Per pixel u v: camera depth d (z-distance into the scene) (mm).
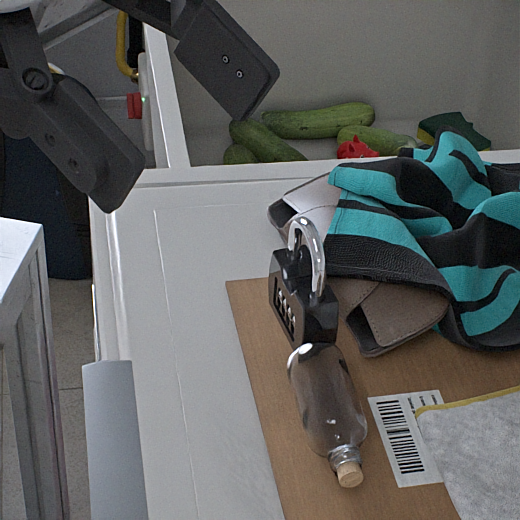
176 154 1090
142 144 2470
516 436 748
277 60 1622
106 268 883
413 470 729
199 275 862
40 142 401
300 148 1659
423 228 864
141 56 2049
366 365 796
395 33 1627
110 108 2404
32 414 1255
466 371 797
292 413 760
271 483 722
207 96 1639
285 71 1635
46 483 1319
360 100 1685
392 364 798
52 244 2165
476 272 834
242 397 774
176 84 1619
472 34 1648
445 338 820
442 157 909
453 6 1616
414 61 1660
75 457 1906
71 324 2136
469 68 1681
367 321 817
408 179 877
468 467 725
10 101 389
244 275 865
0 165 2048
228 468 729
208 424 755
